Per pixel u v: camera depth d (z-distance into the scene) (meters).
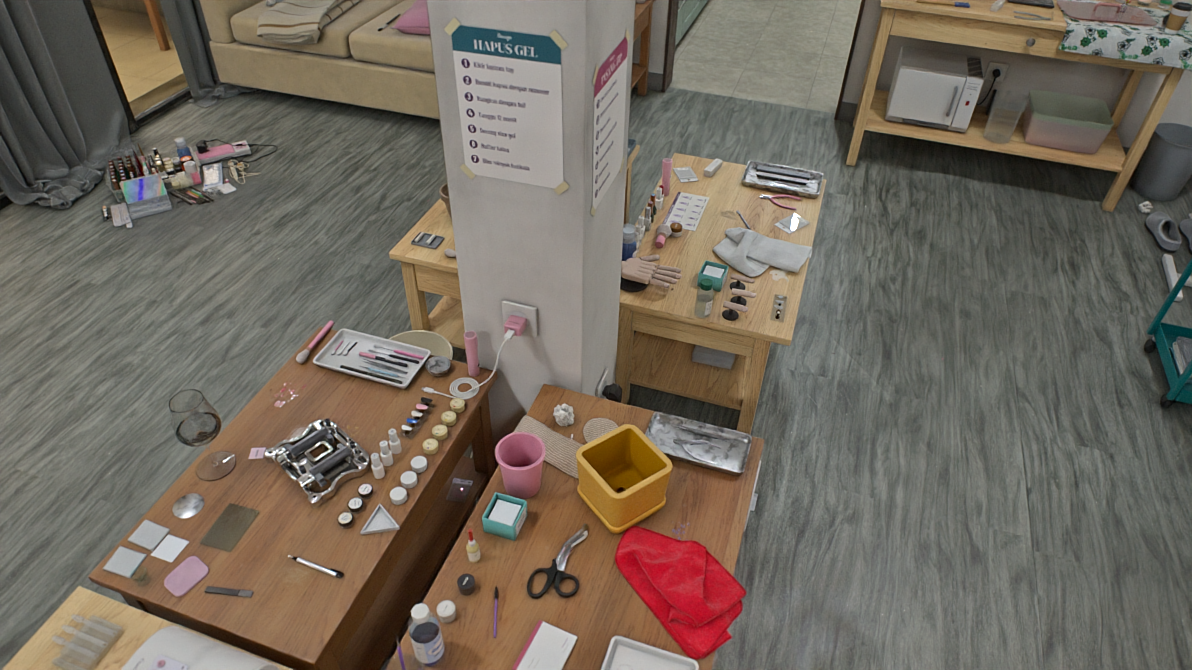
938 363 2.609
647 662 1.337
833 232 3.203
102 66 3.469
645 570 1.461
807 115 4.038
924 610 1.919
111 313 2.729
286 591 1.433
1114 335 2.737
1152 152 3.387
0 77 3.056
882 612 1.914
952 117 3.423
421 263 2.241
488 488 1.622
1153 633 1.876
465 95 1.460
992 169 3.642
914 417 2.418
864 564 2.017
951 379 2.551
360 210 3.265
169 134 3.762
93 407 2.385
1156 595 1.956
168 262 2.965
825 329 2.732
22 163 3.198
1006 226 3.266
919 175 3.582
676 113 4.024
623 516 1.509
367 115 3.946
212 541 1.511
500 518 1.524
